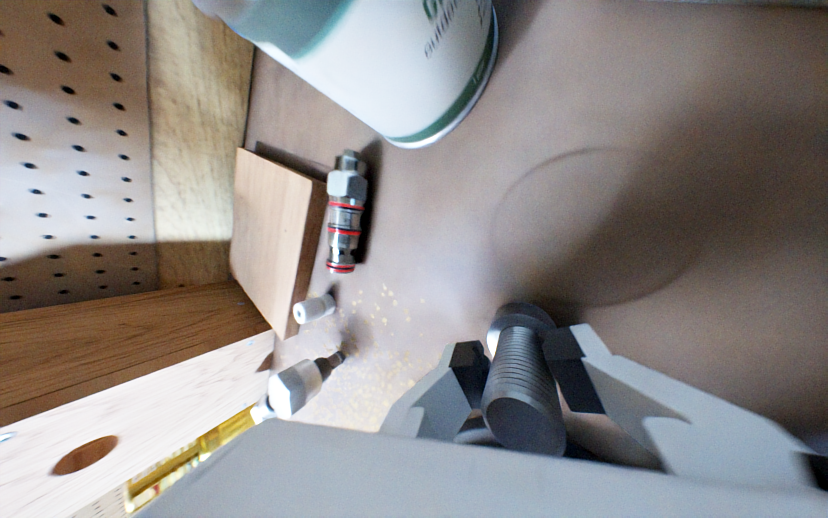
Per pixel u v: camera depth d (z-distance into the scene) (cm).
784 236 6.2
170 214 26.1
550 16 8.8
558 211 9.2
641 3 7.4
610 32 7.9
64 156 18.5
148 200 23.7
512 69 9.8
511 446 5.1
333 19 5.5
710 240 7.0
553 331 6.4
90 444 20.4
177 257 29.1
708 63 6.7
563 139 8.9
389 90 8.1
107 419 16.9
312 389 15.2
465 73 9.0
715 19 6.5
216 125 24.8
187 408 22.0
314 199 17.5
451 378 6.8
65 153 18.4
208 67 22.0
